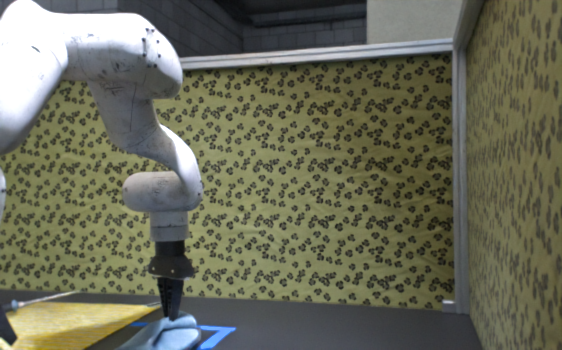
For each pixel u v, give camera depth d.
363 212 1.406
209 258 1.511
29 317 1.304
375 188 1.399
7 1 6.149
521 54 0.633
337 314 1.310
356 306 1.393
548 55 0.505
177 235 1.058
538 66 0.546
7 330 0.787
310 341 1.094
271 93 1.472
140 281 1.563
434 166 1.364
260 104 1.480
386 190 1.392
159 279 1.089
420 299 1.369
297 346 1.062
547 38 0.508
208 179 1.515
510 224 0.719
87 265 1.606
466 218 1.316
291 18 9.261
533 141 0.573
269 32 9.373
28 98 0.564
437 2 2.201
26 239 1.659
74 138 1.622
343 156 1.421
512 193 0.701
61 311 1.360
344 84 1.423
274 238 1.465
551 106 0.496
